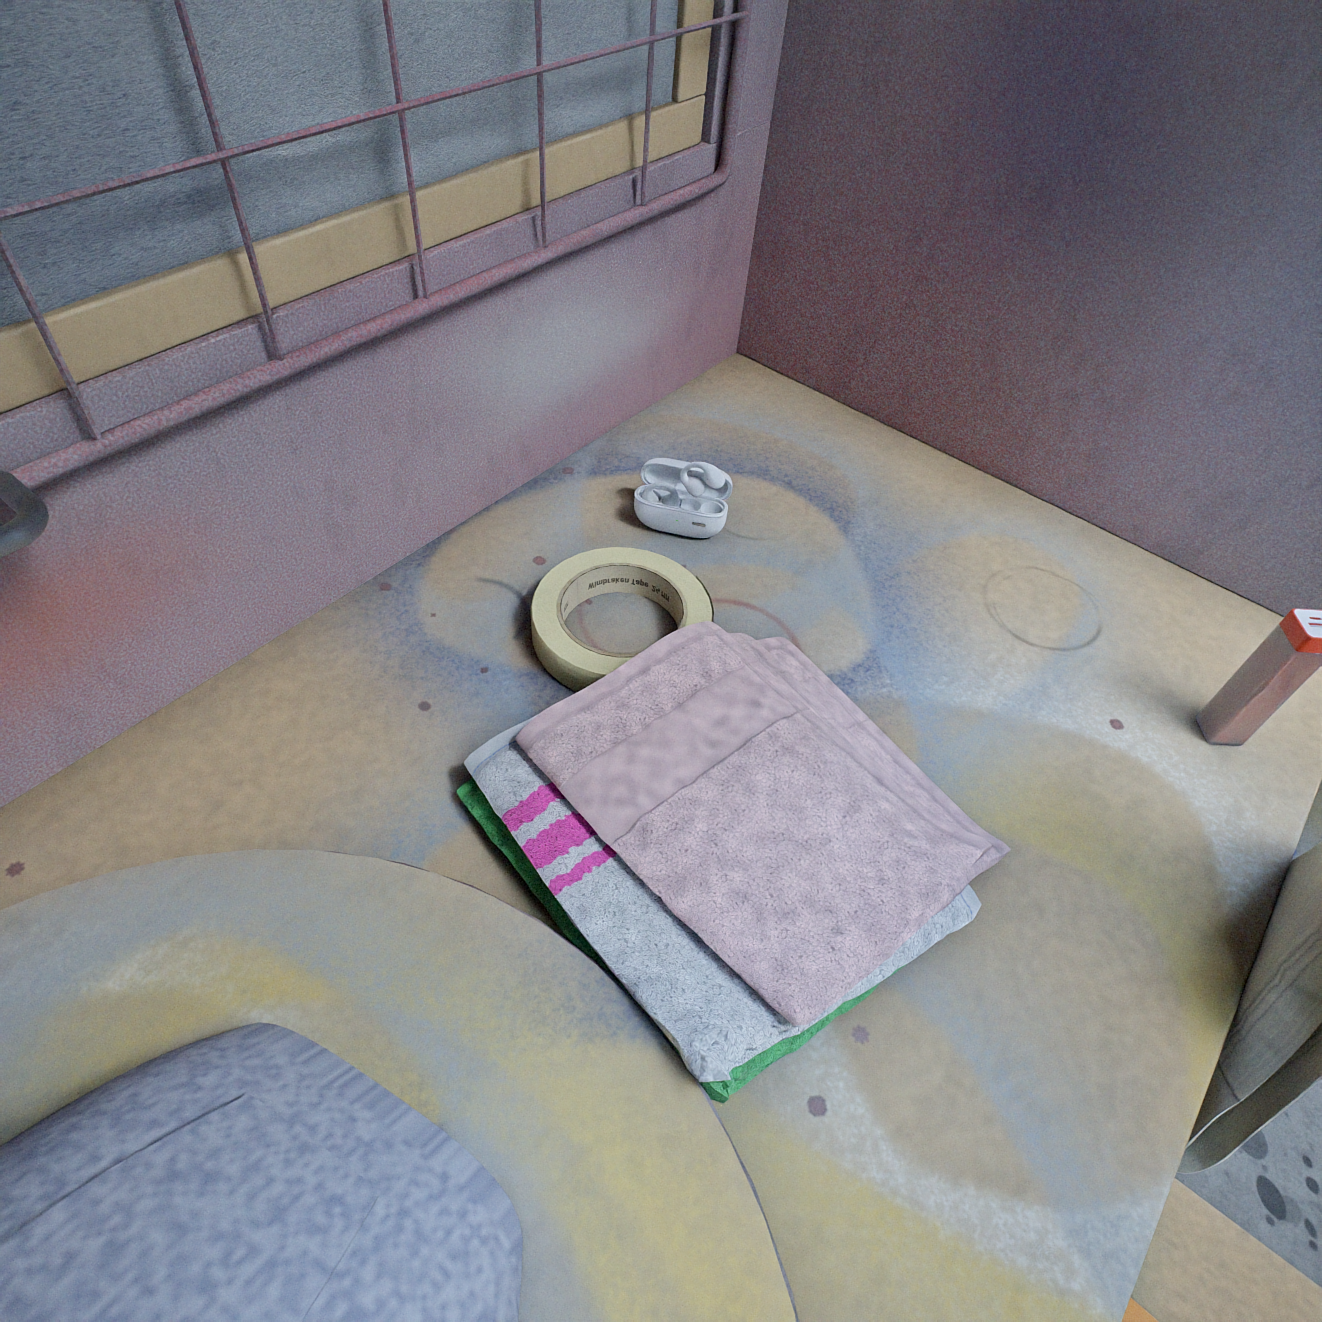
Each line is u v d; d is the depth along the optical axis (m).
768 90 0.622
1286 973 0.399
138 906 0.385
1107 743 0.524
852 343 0.704
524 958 0.383
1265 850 0.483
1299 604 0.596
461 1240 0.285
